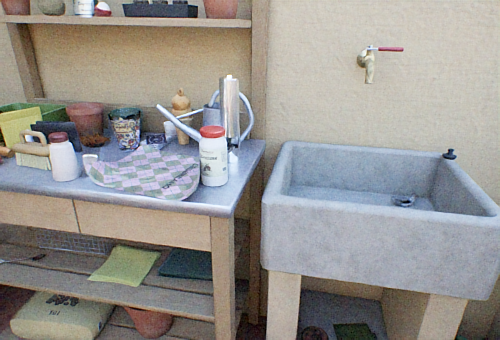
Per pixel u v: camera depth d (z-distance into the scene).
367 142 1.090
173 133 1.072
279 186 0.816
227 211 0.692
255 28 0.968
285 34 1.009
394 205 1.041
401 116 1.038
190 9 0.907
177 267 1.008
